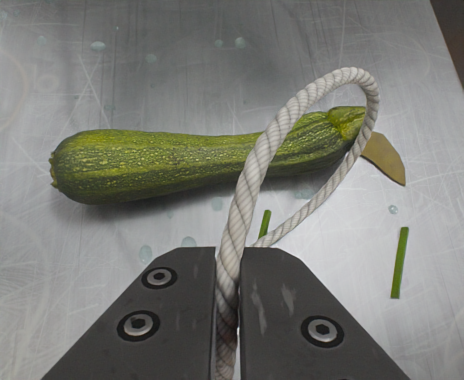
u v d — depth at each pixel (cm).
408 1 29.8
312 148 20.5
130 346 7.0
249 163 9.7
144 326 7.3
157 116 23.9
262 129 24.2
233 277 9.3
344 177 23.4
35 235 20.4
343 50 27.3
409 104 25.9
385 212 22.7
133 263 20.3
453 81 27.1
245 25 27.4
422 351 19.8
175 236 21.0
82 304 19.3
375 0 29.5
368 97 17.4
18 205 20.9
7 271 19.5
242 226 9.3
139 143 19.0
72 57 25.0
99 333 7.2
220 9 27.8
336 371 6.5
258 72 25.9
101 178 18.3
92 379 6.3
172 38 26.3
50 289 19.4
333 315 7.8
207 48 26.3
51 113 23.3
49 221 20.7
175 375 6.4
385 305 20.6
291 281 8.7
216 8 27.8
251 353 6.8
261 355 6.8
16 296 19.1
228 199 22.1
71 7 26.6
